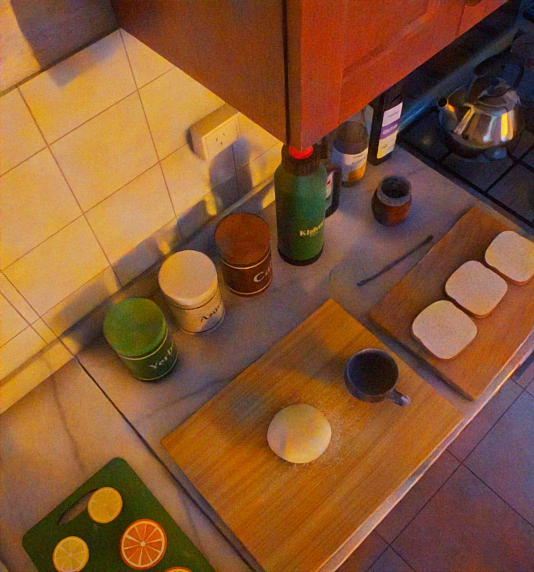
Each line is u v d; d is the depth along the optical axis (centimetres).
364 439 95.2
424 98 136.8
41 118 71.3
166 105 85.4
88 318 104.0
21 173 74.4
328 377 101.3
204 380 104.0
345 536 87.4
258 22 48.7
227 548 88.8
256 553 86.8
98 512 88.8
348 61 54.6
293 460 91.8
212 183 106.6
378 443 94.7
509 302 106.5
